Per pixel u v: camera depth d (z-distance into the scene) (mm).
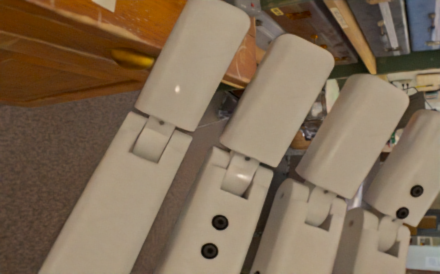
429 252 5634
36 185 1237
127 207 67
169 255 67
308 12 951
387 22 1023
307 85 73
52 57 580
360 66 1534
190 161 2088
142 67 592
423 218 9351
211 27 70
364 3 897
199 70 71
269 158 76
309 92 74
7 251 1123
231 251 69
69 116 1373
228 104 2505
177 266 65
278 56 72
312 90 74
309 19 1006
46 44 511
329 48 1292
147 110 73
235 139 76
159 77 72
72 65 659
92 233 63
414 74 2880
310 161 80
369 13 963
